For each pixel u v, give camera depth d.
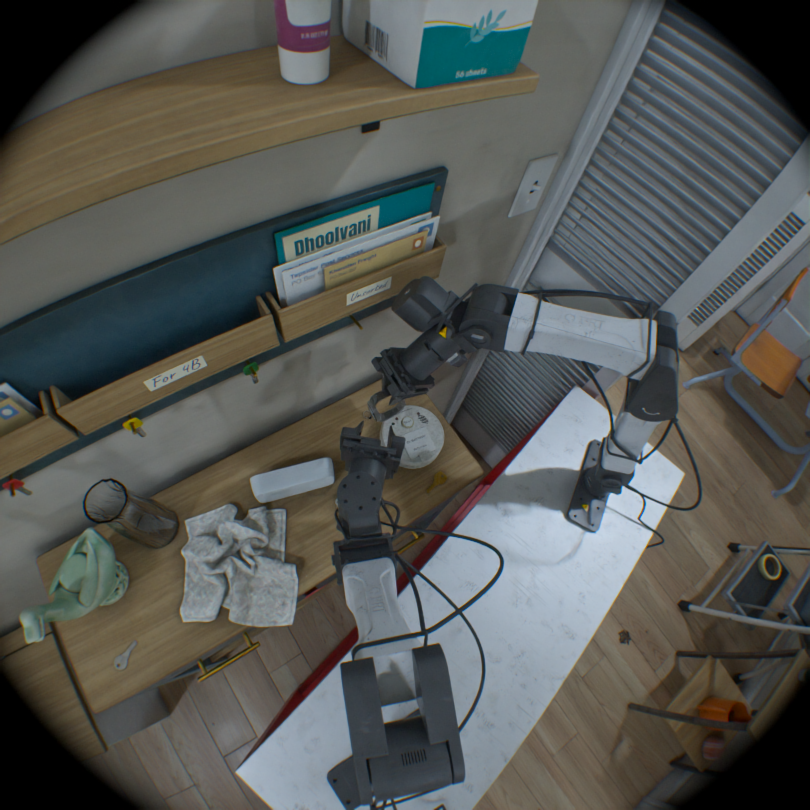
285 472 0.763
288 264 0.512
